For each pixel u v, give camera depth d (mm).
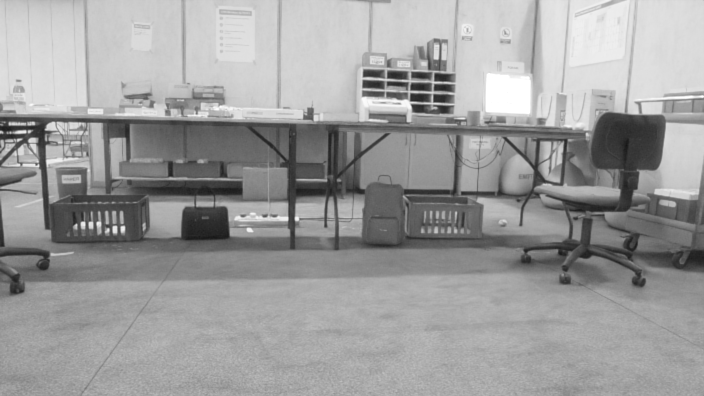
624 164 2111
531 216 4038
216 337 1564
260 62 5122
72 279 2076
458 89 5524
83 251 2532
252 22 5039
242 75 5113
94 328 1591
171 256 2499
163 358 1407
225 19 4991
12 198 4149
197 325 1652
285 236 3041
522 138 5749
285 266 2390
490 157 5194
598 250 2368
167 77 4992
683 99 2434
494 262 2573
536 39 5565
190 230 2838
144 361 1384
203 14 4952
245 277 2196
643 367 1425
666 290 2161
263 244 2818
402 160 5086
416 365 1418
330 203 4415
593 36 4522
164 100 5023
